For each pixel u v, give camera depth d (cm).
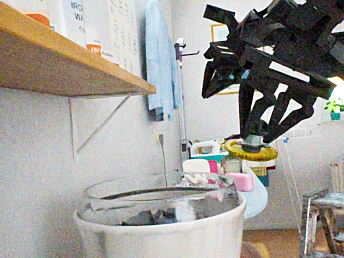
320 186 370.6
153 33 173.8
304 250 165.5
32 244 65.7
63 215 79.0
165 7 320.0
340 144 367.4
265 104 46.8
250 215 108.3
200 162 145.8
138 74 173.2
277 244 333.4
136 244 47.6
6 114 60.1
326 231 185.2
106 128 114.8
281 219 375.4
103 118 112.4
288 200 374.0
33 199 66.8
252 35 53.5
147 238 47.2
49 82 56.5
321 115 376.2
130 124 149.1
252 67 45.1
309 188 371.6
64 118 82.9
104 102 114.7
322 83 52.8
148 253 47.6
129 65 154.4
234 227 52.4
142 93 91.3
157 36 179.0
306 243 166.1
